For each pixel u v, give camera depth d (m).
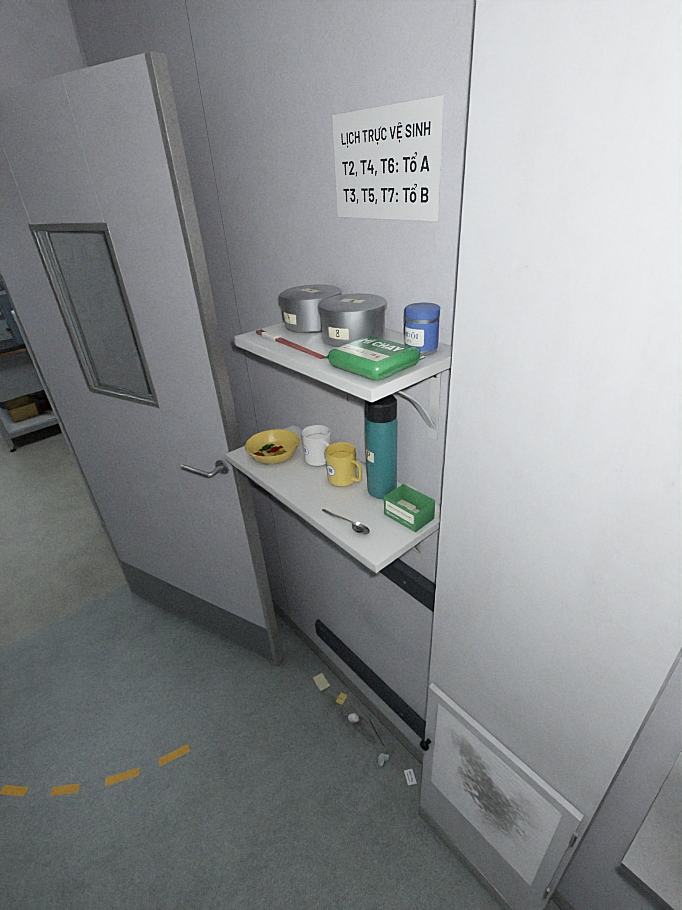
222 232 1.332
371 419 0.994
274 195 1.094
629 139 0.454
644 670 0.675
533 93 0.502
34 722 1.891
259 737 1.790
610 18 0.430
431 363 0.799
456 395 0.746
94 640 2.214
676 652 0.626
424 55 0.700
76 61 1.567
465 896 1.366
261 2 0.899
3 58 1.453
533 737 0.933
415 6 0.682
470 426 0.748
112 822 1.578
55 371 1.751
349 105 0.838
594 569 0.674
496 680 0.953
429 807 1.474
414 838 1.492
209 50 1.071
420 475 1.082
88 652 2.159
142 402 1.567
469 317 0.672
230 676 2.014
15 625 2.317
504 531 0.779
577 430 0.612
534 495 0.705
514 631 0.855
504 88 0.521
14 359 3.652
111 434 1.772
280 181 1.059
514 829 1.101
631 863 0.697
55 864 1.488
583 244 0.522
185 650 2.138
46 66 1.524
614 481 0.601
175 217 1.127
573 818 0.908
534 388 0.637
